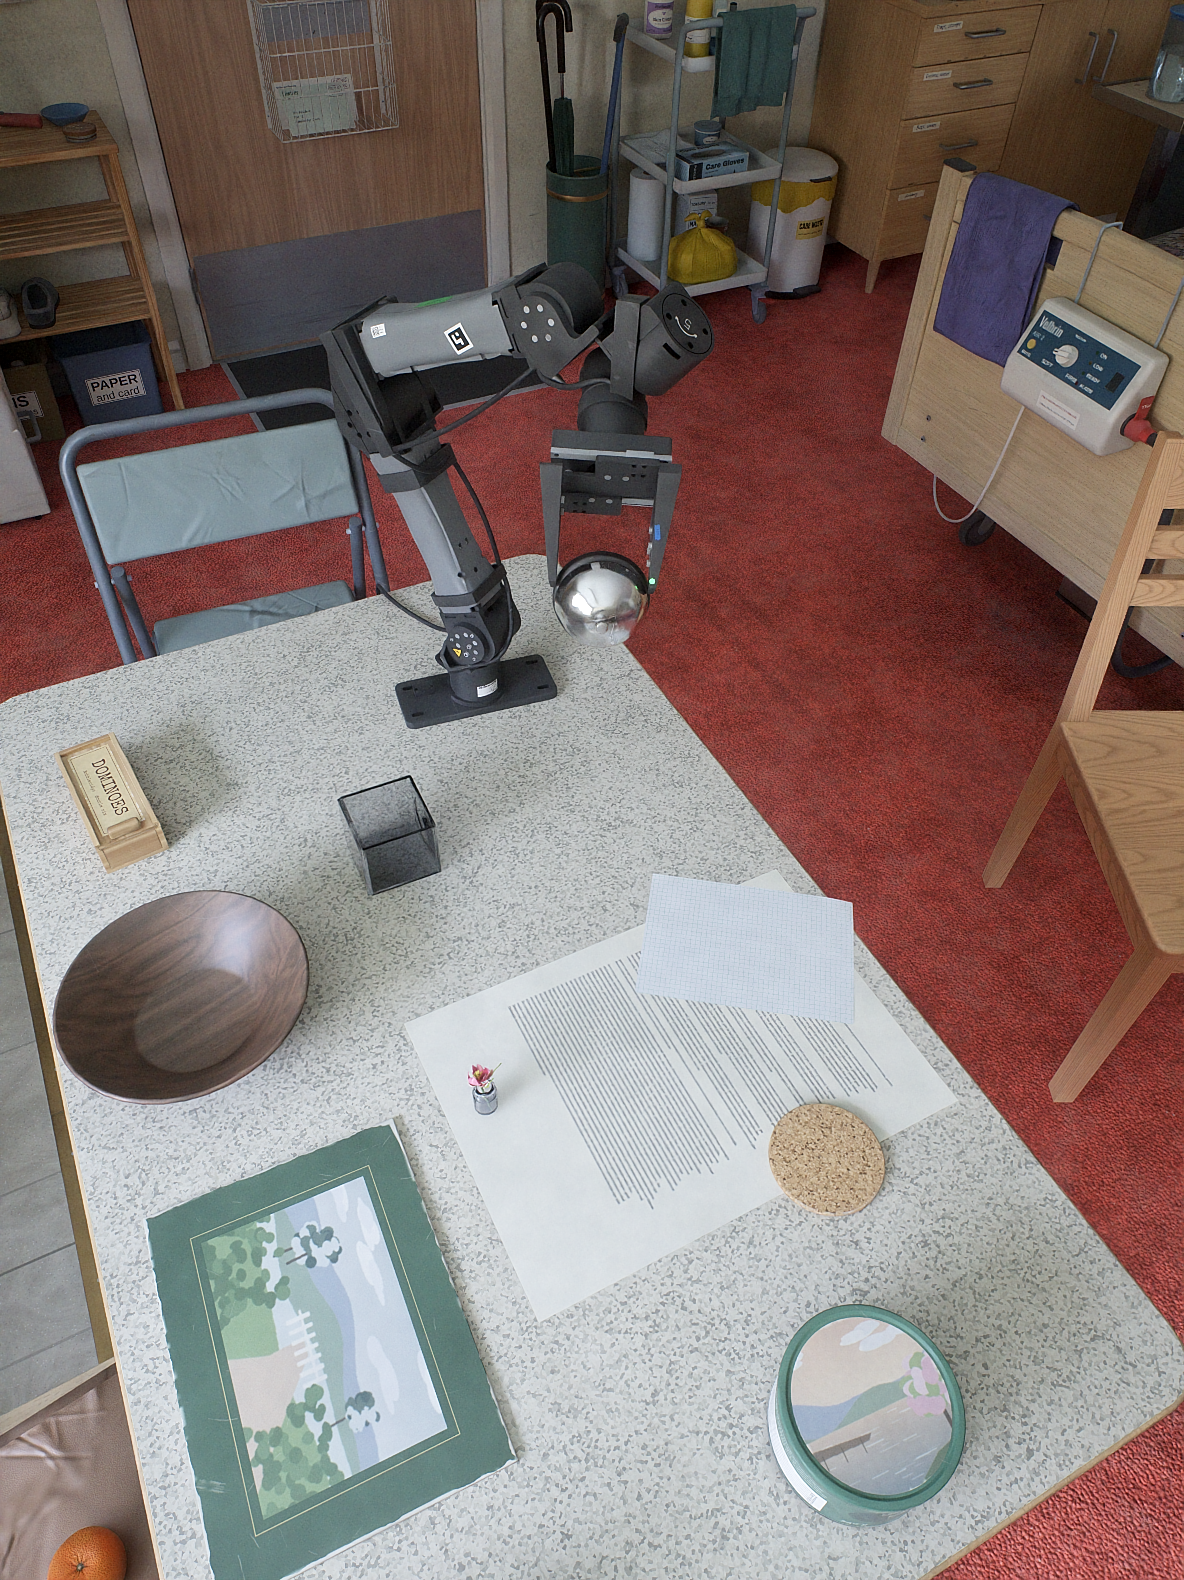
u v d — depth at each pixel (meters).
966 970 1.982
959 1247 0.917
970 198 2.146
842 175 3.733
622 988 1.079
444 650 1.265
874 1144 0.969
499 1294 0.884
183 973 1.065
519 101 3.327
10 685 2.430
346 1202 0.927
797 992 1.079
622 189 3.662
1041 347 2.025
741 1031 1.049
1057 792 2.282
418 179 3.345
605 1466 0.805
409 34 3.075
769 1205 0.938
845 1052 1.037
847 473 3.087
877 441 3.206
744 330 3.665
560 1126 0.981
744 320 3.715
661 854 1.194
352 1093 0.998
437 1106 0.992
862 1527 0.782
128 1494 1.012
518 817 1.225
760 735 2.376
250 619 1.870
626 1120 0.986
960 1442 0.751
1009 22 3.354
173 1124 0.975
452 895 1.151
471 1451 0.806
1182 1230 1.675
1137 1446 1.478
